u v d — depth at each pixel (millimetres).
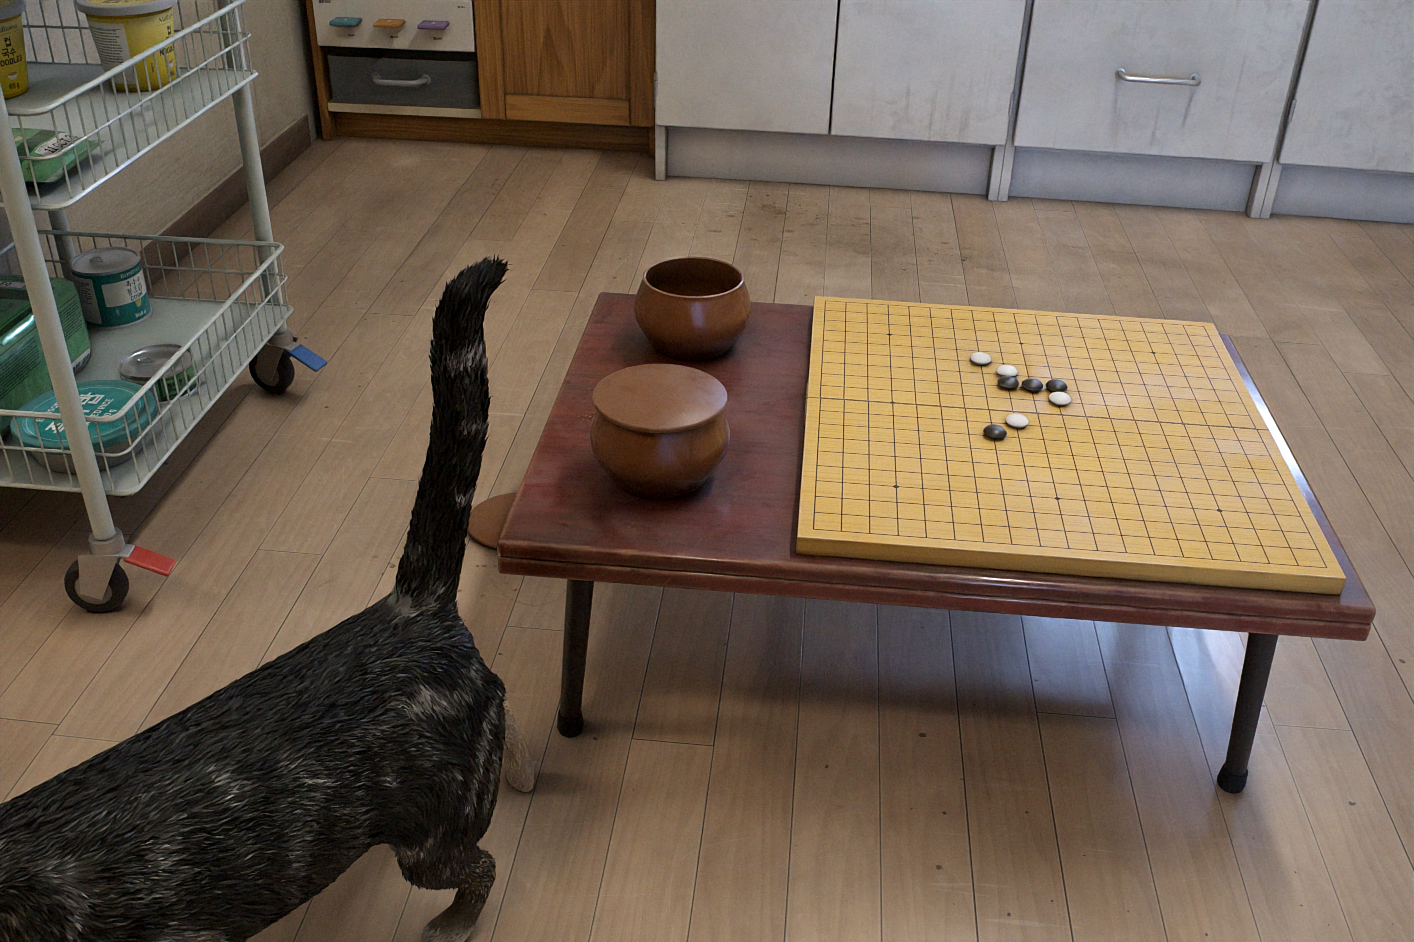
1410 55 2157
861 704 1228
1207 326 1345
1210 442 1142
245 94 1490
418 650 864
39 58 1655
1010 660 1287
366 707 838
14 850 708
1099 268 2134
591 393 1223
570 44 2427
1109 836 1095
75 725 1174
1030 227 2281
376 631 860
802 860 1066
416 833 892
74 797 735
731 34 2256
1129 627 1336
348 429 1634
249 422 1643
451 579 877
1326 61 2177
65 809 729
